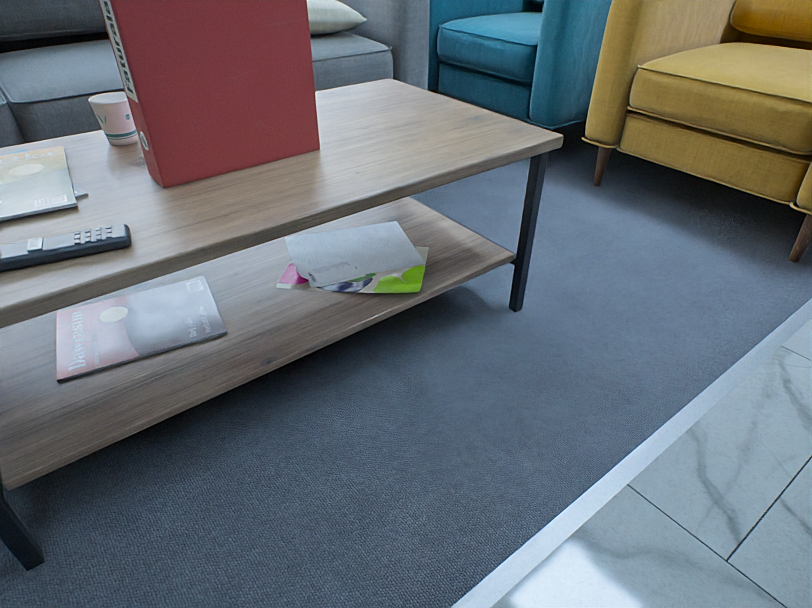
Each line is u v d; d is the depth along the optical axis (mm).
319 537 821
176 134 803
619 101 1676
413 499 876
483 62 2047
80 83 1332
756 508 871
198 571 777
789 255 1523
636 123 1679
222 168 873
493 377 1110
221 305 1043
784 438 989
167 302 1041
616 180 1957
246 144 880
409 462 935
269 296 1068
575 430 996
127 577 771
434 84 2345
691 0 1640
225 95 822
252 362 909
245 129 867
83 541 814
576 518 851
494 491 889
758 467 936
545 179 1959
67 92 1306
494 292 1366
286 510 858
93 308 1024
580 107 1954
